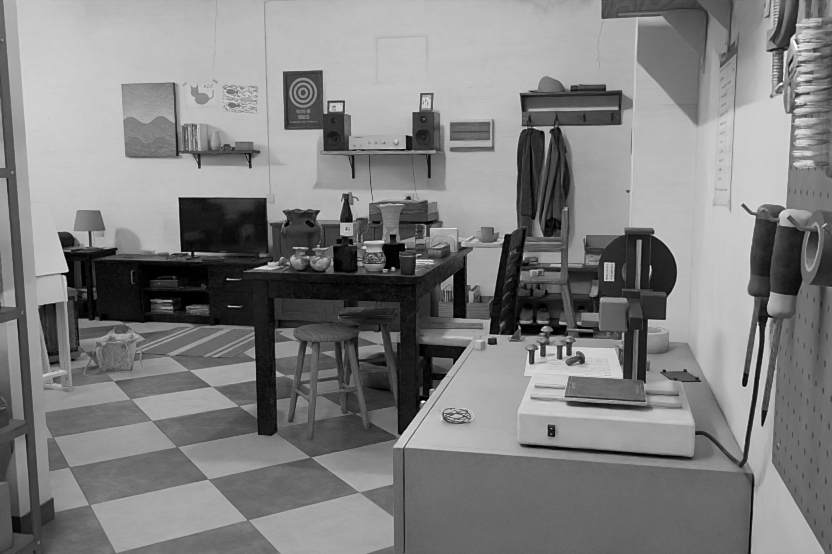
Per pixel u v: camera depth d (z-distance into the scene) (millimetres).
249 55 6195
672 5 1811
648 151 2026
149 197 6544
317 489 2995
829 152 635
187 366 4875
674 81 1990
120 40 6415
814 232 666
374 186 6115
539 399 1327
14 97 2528
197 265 6101
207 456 3346
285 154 6238
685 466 1195
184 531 2655
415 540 1299
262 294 3517
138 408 4023
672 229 2038
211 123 6339
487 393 1585
